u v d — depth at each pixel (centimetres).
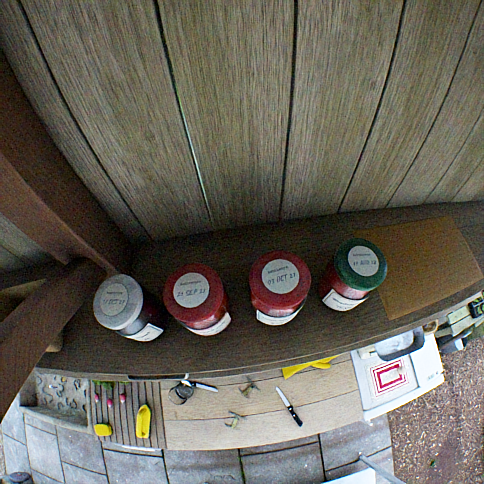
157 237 37.0
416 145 24.9
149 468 119.5
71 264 24.6
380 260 22.3
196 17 11.1
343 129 22.9
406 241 34.3
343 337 27.4
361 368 86.2
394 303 28.9
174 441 72.4
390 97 18.6
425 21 9.0
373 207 38.1
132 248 36.7
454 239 33.7
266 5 10.7
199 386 84.7
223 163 25.8
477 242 32.8
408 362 83.8
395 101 19.0
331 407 76.8
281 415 77.2
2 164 10.9
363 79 17.0
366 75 16.5
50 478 92.9
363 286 21.1
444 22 8.2
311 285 31.7
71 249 23.6
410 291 29.6
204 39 13.0
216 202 31.9
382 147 25.5
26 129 12.7
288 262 22.9
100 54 11.7
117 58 12.6
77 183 22.2
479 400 110.8
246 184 29.6
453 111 18.5
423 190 34.6
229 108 19.6
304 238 35.9
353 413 74.0
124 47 11.9
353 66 15.8
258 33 13.0
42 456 105.9
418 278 30.5
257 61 15.5
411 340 71.5
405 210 38.0
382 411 74.4
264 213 35.8
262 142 23.8
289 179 29.8
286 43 14.0
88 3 7.1
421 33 10.5
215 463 124.6
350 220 37.3
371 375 83.5
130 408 79.6
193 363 27.0
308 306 30.1
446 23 8.2
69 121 16.2
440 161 27.6
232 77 16.7
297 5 10.7
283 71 16.5
